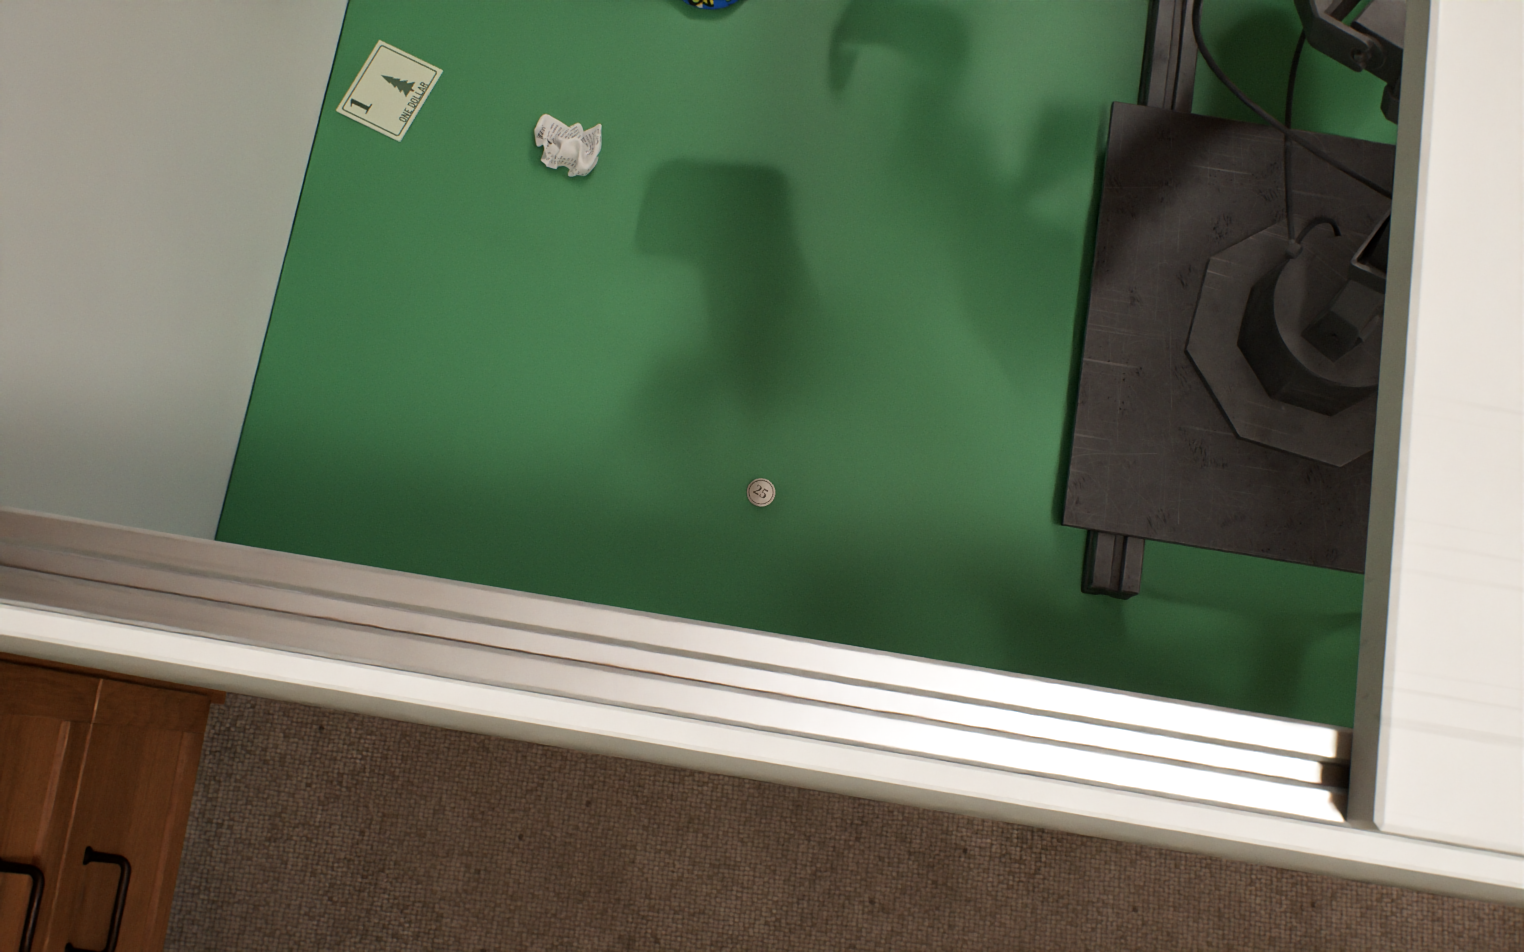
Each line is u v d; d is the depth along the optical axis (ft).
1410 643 0.947
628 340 4.207
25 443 2.999
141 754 5.375
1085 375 4.041
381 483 4.108
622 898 6.107
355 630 0.993
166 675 2.086
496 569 4.058
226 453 4.056
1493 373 0.987
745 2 4.444
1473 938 6.110
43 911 4.687
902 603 4.050
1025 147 4.351
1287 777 0.993
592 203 4.297
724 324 4.221
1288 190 3.786
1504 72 1.036
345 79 4.374
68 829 4.814
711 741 0.980
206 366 3.829
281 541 4.069
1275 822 0.972
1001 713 1.001
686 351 4.202
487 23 4.420
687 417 4.159
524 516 4.092
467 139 4.337
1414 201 1.023
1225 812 0.973
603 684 0.987
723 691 0.987
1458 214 1.012
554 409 4.160
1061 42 4.427
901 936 6.087
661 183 4.313
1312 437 3.979
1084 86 4.396
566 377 4.181
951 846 6.168
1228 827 0.971
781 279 4.252
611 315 4.223
